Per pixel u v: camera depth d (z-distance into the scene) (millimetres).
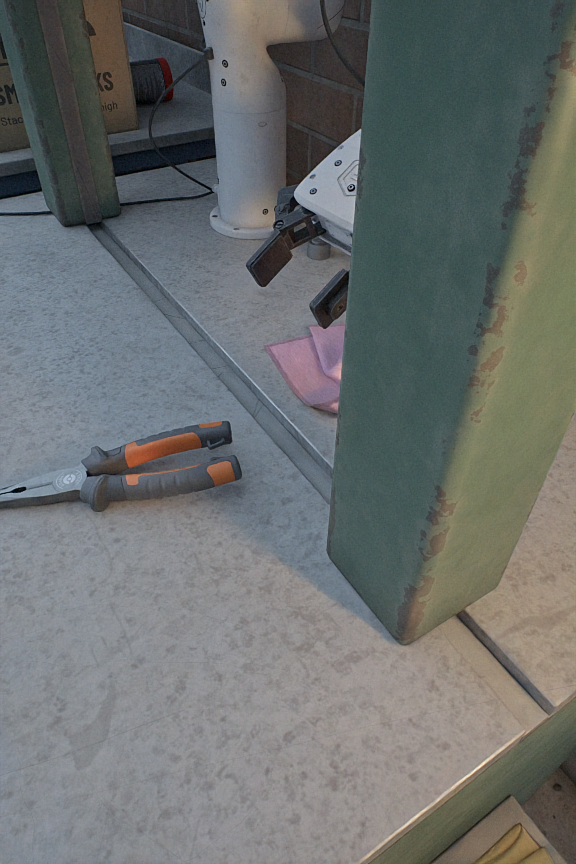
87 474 469
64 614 392
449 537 301
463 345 225
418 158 211
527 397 255
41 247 792
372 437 308
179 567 420
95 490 443
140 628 385
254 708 348
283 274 740
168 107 1160
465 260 209
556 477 487
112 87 988
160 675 362
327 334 627
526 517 348
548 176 177
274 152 761
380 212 239
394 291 249
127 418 537
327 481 498
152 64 1133
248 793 315
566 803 1011
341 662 369
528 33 160
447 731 339
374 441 308
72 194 812
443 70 188
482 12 169
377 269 254
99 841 298
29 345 622
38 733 336
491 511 312
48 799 312
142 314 668
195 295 700
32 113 736
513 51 165
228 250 788
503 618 392
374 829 303
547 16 153
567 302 226
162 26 1345
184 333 662
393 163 222
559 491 475
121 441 515
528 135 171
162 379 580
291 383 575
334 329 639
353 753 330
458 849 571
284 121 754
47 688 356
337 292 455
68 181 799
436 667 367
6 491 457
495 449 269
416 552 311
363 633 384
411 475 289
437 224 214
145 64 1129
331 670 365
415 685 359
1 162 924
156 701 350
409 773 322
